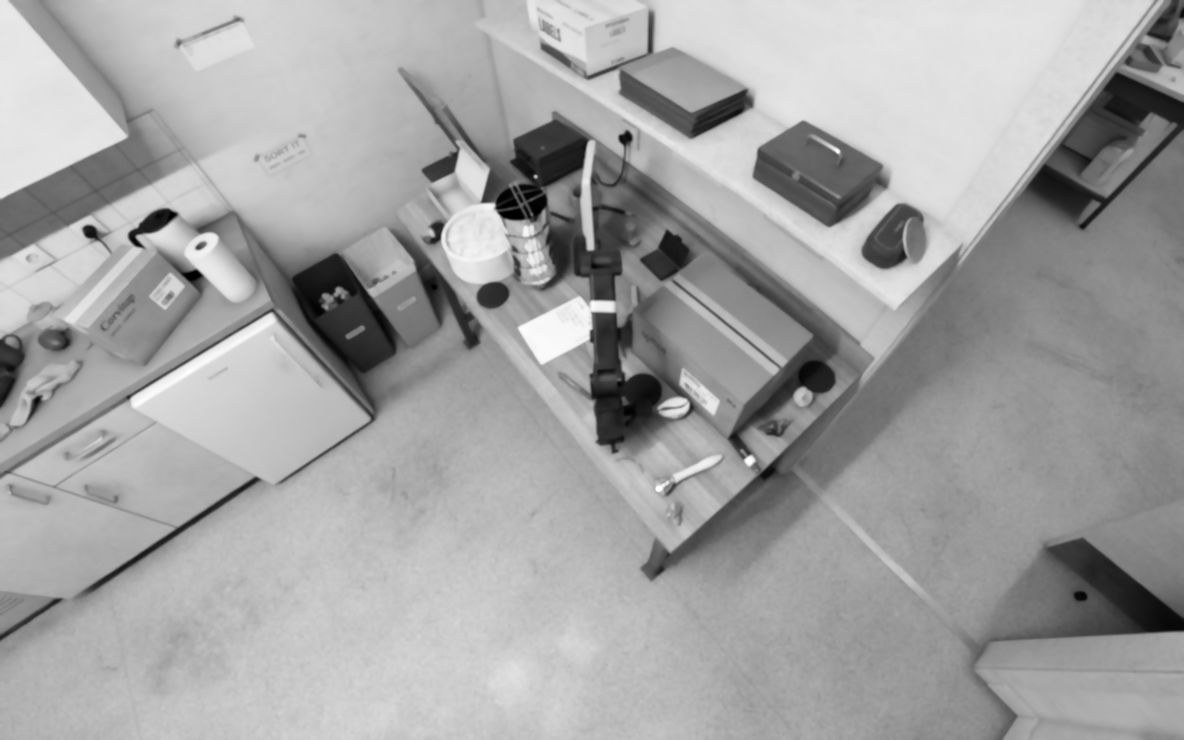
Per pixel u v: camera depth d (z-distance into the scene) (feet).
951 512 6.391
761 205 3.194
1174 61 7.278
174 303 4.854
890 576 6.010
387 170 7.042
